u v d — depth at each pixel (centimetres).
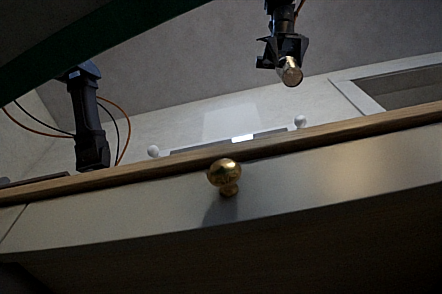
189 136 149.2
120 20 22.2
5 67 24.0
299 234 25.3
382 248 27.5
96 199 29.9
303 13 156.8
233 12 156.0
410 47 168.9
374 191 21.9
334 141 29.0
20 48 26.5
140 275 29.1
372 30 162.7
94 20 22.1
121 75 176.7
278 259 27.8
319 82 169.4
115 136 172.3
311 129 29.8
